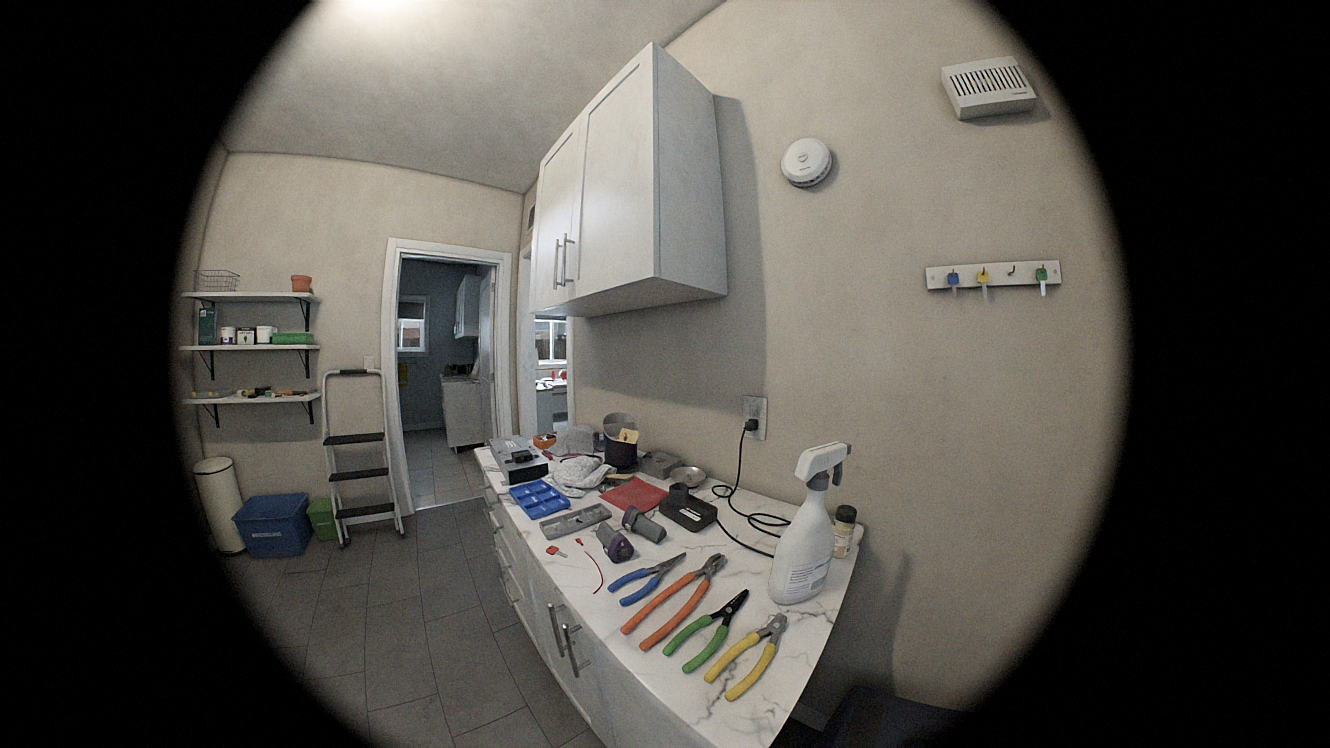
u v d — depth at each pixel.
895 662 0.344
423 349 3.759
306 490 1.058
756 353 0.713
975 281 0.335
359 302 1.405
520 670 0.689
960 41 0.226
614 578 0.410
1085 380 0.173
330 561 0.869
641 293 0.755
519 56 0.897
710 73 0.763
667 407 0.956
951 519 0.350
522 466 0.761
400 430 1.638
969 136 0.294
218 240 0.579
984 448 0.322
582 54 0.944
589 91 1.190
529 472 0.824
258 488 0.789
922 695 0.254
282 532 0.726
